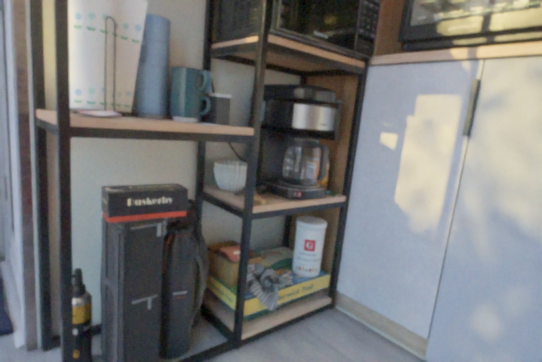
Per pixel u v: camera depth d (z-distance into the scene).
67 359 0.741
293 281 1.222
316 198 1.172
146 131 0.748
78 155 0.951
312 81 1.381
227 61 1.171
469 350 0.978
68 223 0.687
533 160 0.844
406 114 1.084
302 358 1.048
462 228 0.976
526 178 0.856
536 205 0.844
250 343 1.095
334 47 1.032
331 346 1.117
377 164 1.171
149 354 0.897
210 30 1.092
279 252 1.415
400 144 1.104
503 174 0.893
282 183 1.153
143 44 0.910
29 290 0.941
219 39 1.082
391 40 1.203
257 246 1.448
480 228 0.941
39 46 0.826
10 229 1.398
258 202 1.036
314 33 0.956
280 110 1.103
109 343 0.913
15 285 1.290
